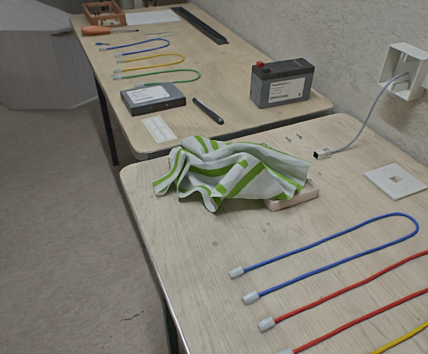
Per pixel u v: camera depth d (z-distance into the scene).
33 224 1.648
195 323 0.513
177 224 0.653
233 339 0.497
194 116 0.943
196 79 1.104
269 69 0.924
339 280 0.571
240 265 0.588
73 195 1.797
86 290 1.398
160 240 0.624
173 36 1.383
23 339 1.251
